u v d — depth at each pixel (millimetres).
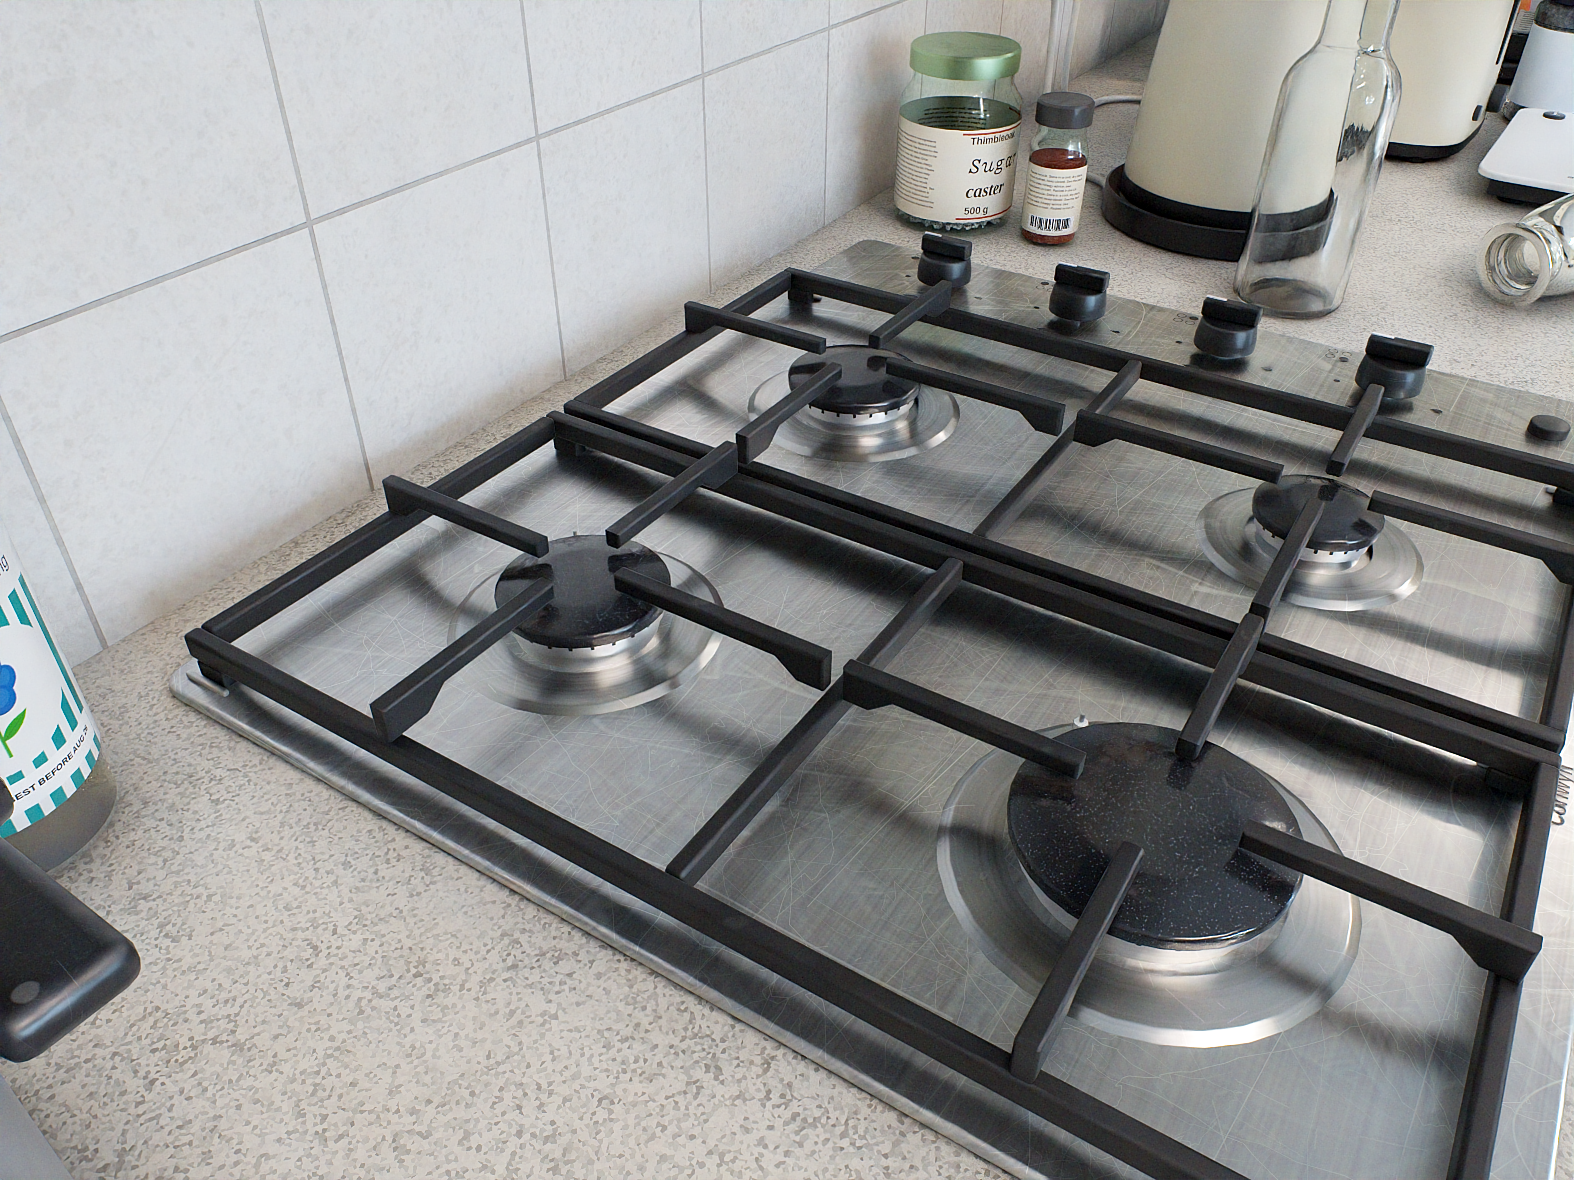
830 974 365
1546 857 429
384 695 439
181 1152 346
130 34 450
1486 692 499
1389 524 593
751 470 598
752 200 836
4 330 446
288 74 509
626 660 511
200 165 489
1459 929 365
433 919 412
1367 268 871
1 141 424
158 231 483
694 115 750
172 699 499
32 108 429
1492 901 413
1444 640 525
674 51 714
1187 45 844
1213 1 819
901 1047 368
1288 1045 369
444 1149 348
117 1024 379
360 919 411
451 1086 363
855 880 419
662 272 775
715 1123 355
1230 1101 355
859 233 919
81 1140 349
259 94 501
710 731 477
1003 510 568
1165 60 866
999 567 532
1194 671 508
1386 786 456
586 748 469
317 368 571
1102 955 395
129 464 506
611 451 625
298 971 395
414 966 397
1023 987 385
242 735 481
